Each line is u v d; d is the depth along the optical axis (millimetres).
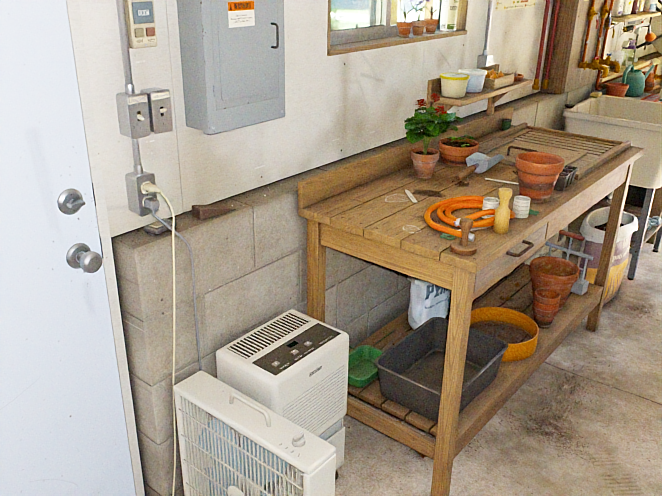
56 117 1445
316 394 1904
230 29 1639
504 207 1840
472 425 2091
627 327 3109
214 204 1901
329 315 2363
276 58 1796
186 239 1726
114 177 1619
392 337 2548
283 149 2075
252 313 2022
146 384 1791
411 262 1855
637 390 2656
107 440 1818
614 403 2576
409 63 2498
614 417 2498
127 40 1509
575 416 2500
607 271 2935
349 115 2295
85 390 1712
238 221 1860
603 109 3885
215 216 1815
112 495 1891
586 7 3381
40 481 1680
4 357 1506
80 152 1513
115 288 1699
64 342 1621
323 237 2049
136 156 1618
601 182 2363
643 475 2219
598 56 3482
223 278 1878
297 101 2065
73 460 1745
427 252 1768
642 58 4820
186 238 1725
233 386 1858
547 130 2957
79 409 1714
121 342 1763
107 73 1527
